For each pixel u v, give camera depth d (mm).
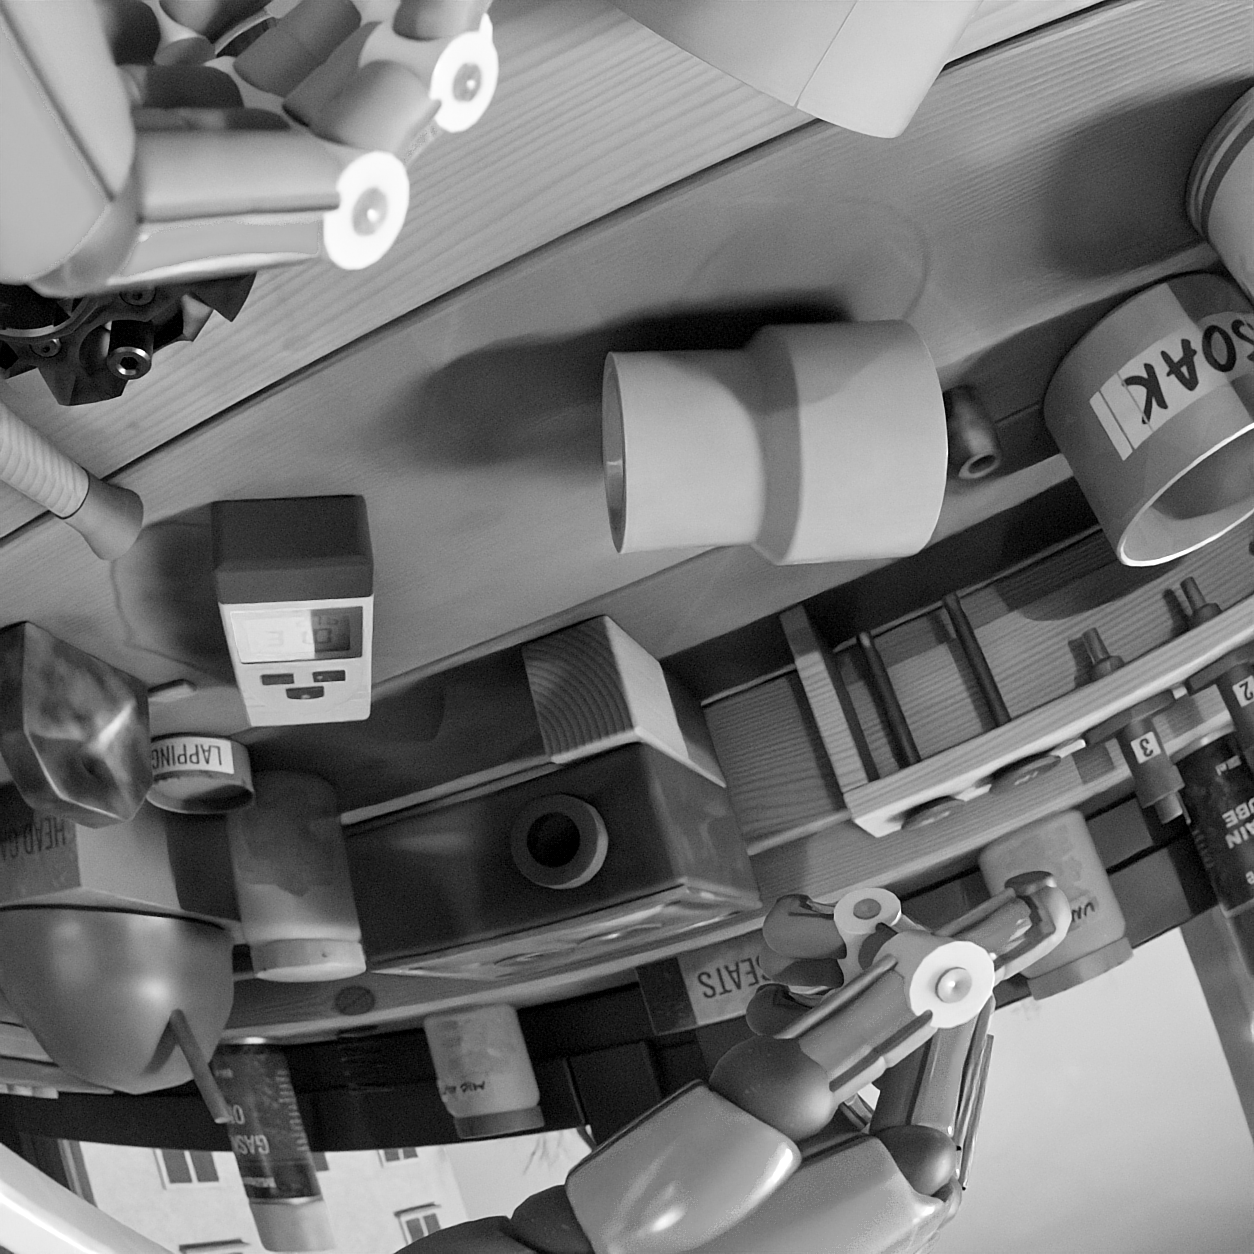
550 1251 75
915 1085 94
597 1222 76
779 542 300
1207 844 499
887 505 293
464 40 76
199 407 292
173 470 310
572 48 236
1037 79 282
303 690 389
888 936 120
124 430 289
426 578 401
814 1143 86
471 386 320
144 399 282
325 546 328
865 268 328
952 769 444
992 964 98
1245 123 306
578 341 318
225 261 67
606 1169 82
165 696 417
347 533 334
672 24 159
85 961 430
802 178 290
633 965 558
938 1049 99
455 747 553
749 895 476
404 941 414
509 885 415
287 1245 490
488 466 355
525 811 423
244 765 475
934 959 97
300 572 324
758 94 262
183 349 272
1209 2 271
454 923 412
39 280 52
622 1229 75
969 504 484
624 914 401
